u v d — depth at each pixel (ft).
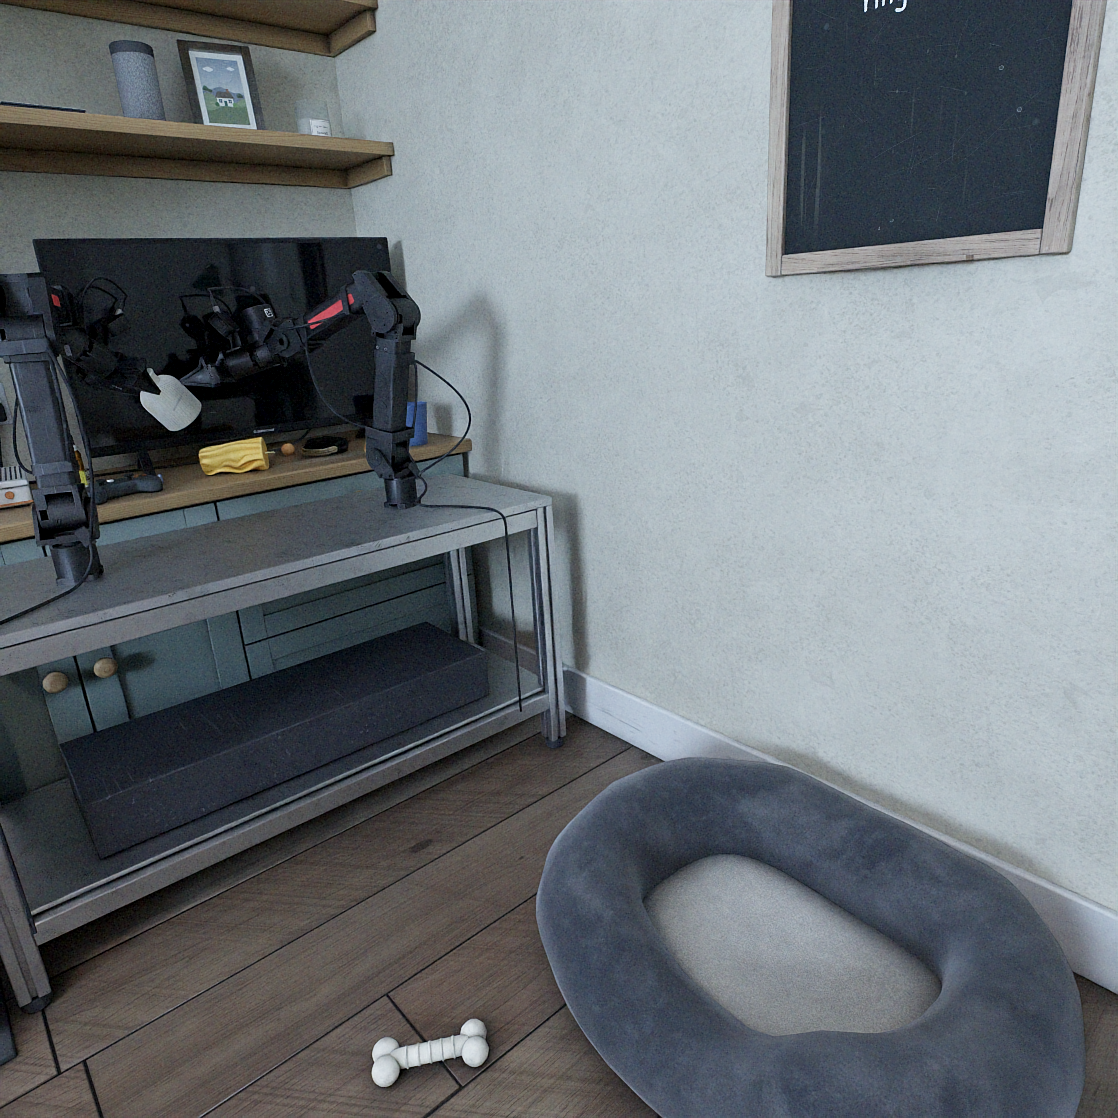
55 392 3.764
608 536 5.251
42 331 3.685
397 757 4.729
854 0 3.209
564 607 5.826
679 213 4.167
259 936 4.021
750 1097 2.646
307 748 4.530
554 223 4.900
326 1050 3.368
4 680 4.476
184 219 5.859
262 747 4.348
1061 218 2.834
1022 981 2.780
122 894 3.789
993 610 3.433
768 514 4.216
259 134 5.356
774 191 3.654
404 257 6.288
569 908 3.392
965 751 3.697
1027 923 3.039
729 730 4.844
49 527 3.818
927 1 3.010
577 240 4.785
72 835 4.123
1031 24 2.782
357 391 6.222
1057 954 2.920
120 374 5.277
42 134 4.762
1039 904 3.554
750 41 3.628
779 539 4.202
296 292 5.790
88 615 3.433
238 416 5.762
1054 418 3.068
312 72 6.249
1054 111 2.795
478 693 5.280
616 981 3.171
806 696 4.327
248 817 4.197
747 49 3.649
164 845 3.996
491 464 6.084
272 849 4.680
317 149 5.651
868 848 3.591
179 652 5.097
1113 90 2.684
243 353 5.048
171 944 4.005
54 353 3.773
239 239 5.498
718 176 3.933
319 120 5.825
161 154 5.500
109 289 5.131
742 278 3.974
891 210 3.305
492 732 5.129
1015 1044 2.592
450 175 5.573
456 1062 3.280
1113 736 3.192
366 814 4.954
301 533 4.525
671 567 4.873
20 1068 3.373
